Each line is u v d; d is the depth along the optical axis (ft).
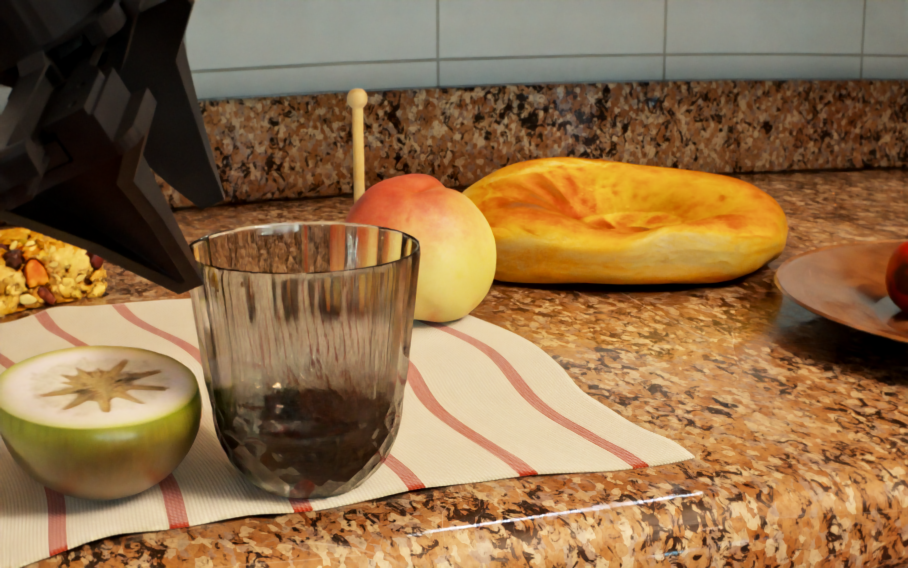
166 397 1.818
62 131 1.381
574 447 2.042
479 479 1.928
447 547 1.766
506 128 3.828
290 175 3.679
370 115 3.692
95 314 2.691
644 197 3.220
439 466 1.971
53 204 1.543
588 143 3.922
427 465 1.974
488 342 2.510
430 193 2.522
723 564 1.876
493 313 2.693
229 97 3.599
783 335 2.578
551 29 3.850
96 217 1.566
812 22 4.100
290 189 3.693
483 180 3.150
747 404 2.224
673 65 4.006
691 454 2.014
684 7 3.953
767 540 1.890
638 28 3.932
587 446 2.045
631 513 1.850
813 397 2.259
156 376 1.872
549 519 1.823
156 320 2.653
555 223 2.837
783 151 4.131
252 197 3.666
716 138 4.045
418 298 2.529
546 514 1.832
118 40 1.519
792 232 3.388
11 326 2.618
